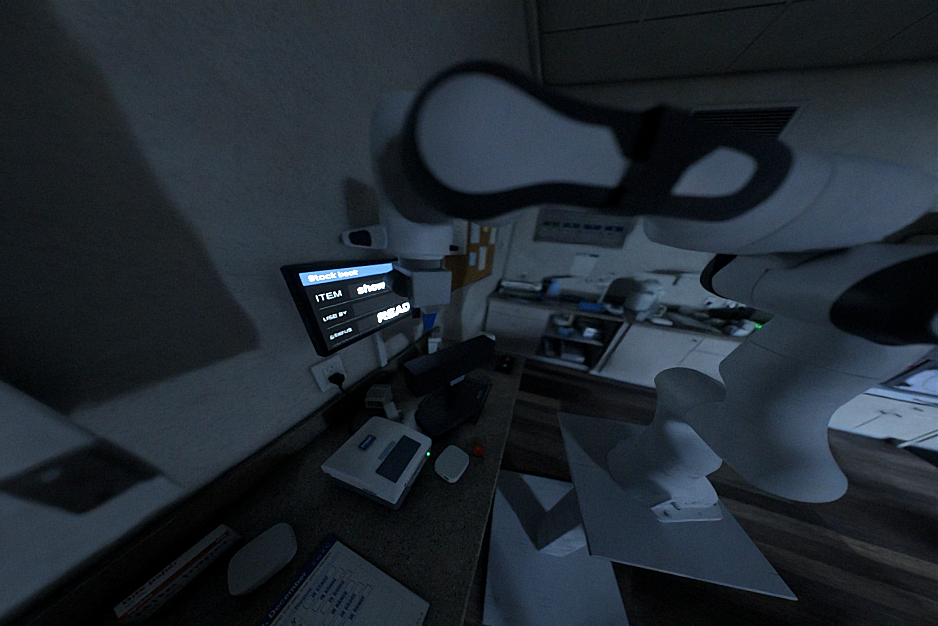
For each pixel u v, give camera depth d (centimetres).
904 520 109.1
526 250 217.8
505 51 88.0
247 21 25.4
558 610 71.5
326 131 36.5
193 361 29.7
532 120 10.6
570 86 150.6
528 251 217.7
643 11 100.7
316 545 34.8
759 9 95.1
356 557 33.8
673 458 38.2
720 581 34.4
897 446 156.3
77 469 10.8
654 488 41.9
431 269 26.2
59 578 24.7
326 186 39.1
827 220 16.0
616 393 185.2
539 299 198.0
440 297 27.5
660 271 193.1
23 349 19.3
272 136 30.4
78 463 10.7
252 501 39.4
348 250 47.3
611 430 61.4
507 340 215.9
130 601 25.8
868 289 16.3
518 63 104.0
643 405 173.7
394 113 17.0
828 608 78.1
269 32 27.3
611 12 102.0
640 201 13.0
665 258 186.9
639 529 39.9
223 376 33.3
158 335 26.2
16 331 18.8
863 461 141.3
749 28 103.1
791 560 90.0
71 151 18.7
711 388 36.4
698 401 35.4
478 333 82.8
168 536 31.4
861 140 127.7
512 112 10.3
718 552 37.8
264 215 32.2
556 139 11.2
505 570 79.1
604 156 11.7
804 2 91.0
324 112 35.4
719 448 30.4
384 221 22.0
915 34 98.9
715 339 154.2
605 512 42.0
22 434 9.3
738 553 37.9
